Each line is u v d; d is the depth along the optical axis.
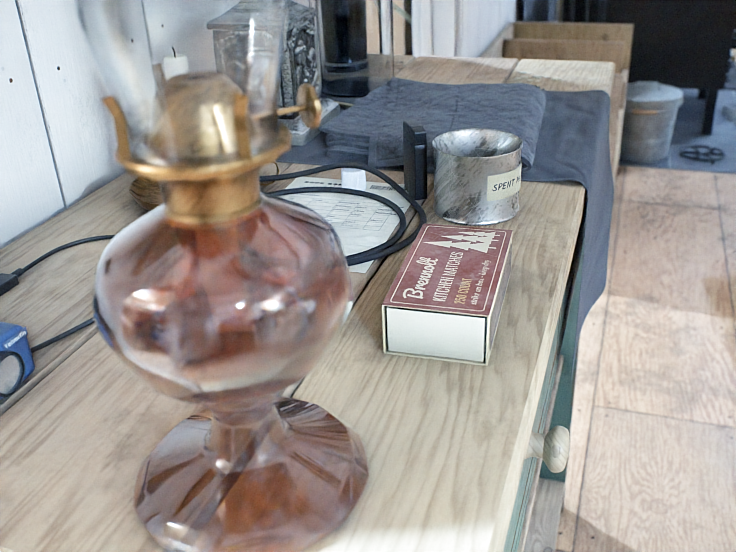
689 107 3.720
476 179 0.637
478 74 1.095
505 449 0.411
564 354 1.341
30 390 0.483
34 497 0.395
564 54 2.726
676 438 1.675
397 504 0.380
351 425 0.434
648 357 1.943
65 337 0.529
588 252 0.859
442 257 0.529
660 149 3.091
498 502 0.378
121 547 0.363
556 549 1.426
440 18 2.153
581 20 4.416
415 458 0.408
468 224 0.656
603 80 1.039
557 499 1.427
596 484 1.566
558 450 0.539
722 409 1.753
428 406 0.446
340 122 0.854
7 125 0.661
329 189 0.731
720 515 1.478
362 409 0.446
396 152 0.781
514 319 0.523
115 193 0.759
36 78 0.688
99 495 0.394
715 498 1.517
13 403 0.470
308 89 0.328
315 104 0.328
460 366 0.479
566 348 1.334
